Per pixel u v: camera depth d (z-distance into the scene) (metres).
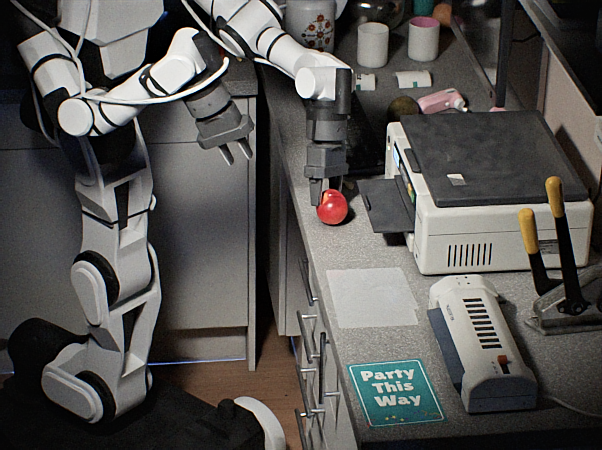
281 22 4.513
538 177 3.345
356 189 3.655
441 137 3.500
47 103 3.365
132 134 3.708
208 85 3.270
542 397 2.931
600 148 3.365
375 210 3.444
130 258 3.811
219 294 4.502
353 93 4.060
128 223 3.846
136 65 3.597
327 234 3.472
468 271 3.327
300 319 3.649
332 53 4.306
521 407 2.912
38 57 3.354
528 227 3.072
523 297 3.263
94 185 3.680
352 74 3.483
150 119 4.223
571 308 3.115
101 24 3.451
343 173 3.515
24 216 4.308
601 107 2.604
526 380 2.885
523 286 3.301
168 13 4.578
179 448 3.998
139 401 4.061
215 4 3.622
